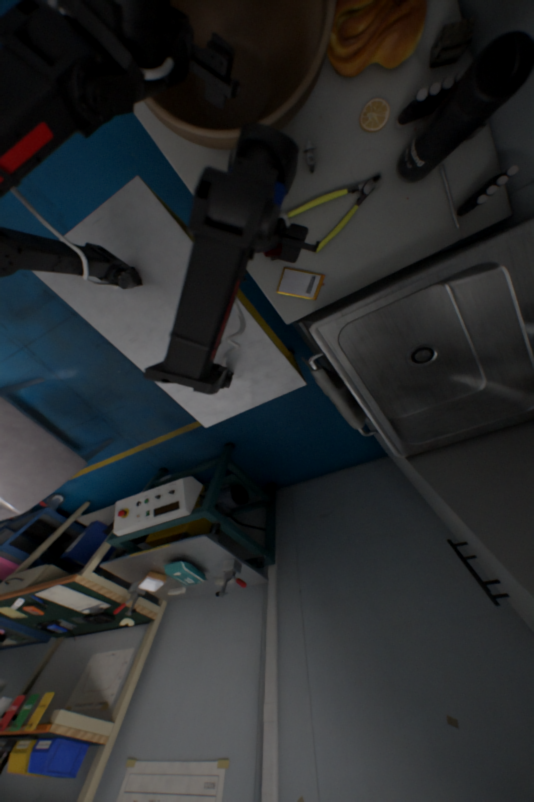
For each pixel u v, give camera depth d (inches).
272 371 29.53
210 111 17.01
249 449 69.07
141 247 23.81
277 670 37.33
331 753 28.61
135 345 28.70
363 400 24.36
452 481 23.10
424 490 33.29
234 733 33.56
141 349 28.90
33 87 9.06
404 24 14.09
